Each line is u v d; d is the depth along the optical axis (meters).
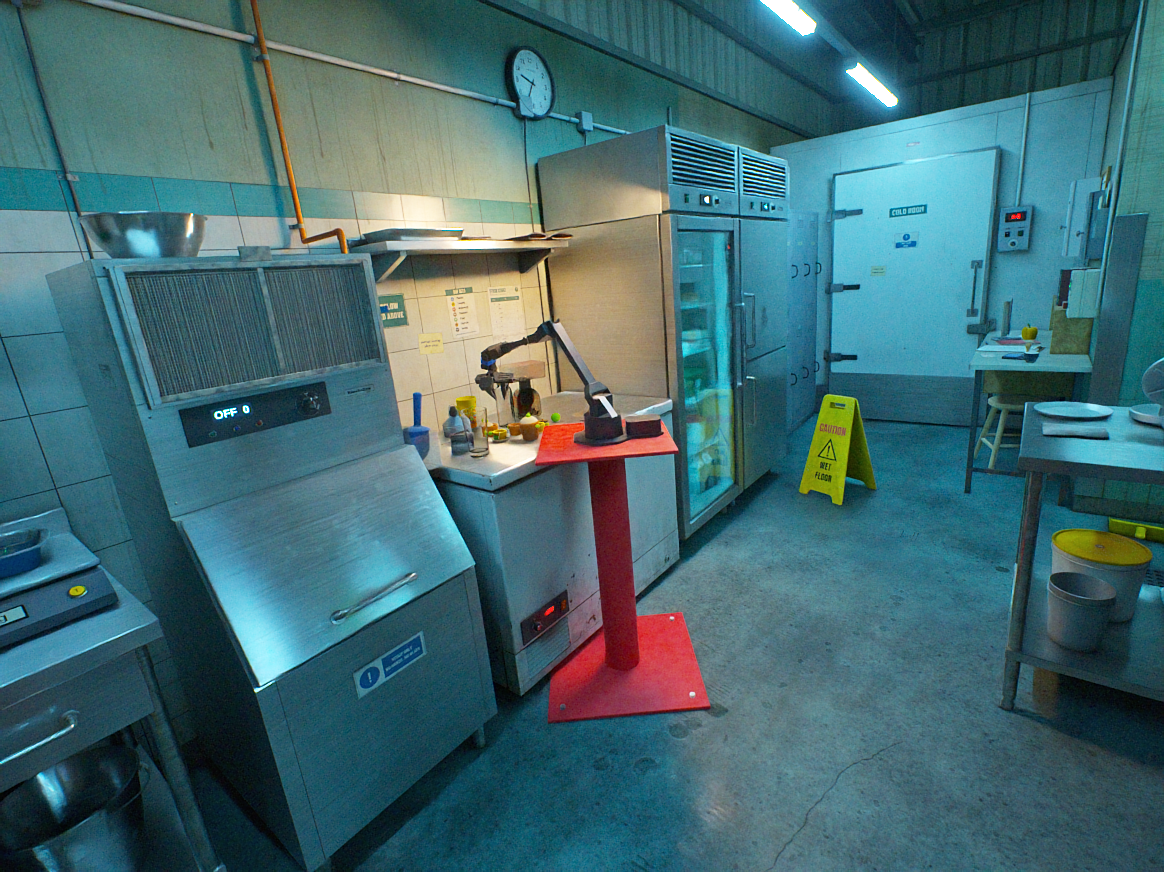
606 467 1.844
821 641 2.138
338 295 1.514
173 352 1.205
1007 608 2.238
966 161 4.057
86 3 1.433
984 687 1.849
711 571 2.695
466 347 2.499
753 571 2.664
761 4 4.617
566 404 2.594
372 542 1.451
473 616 1.653
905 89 5.925
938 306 4.393
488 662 1.719
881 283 4.590
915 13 5.261
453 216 2.378
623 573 1.954
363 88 2.021
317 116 1.905
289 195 1.859
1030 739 1.642
